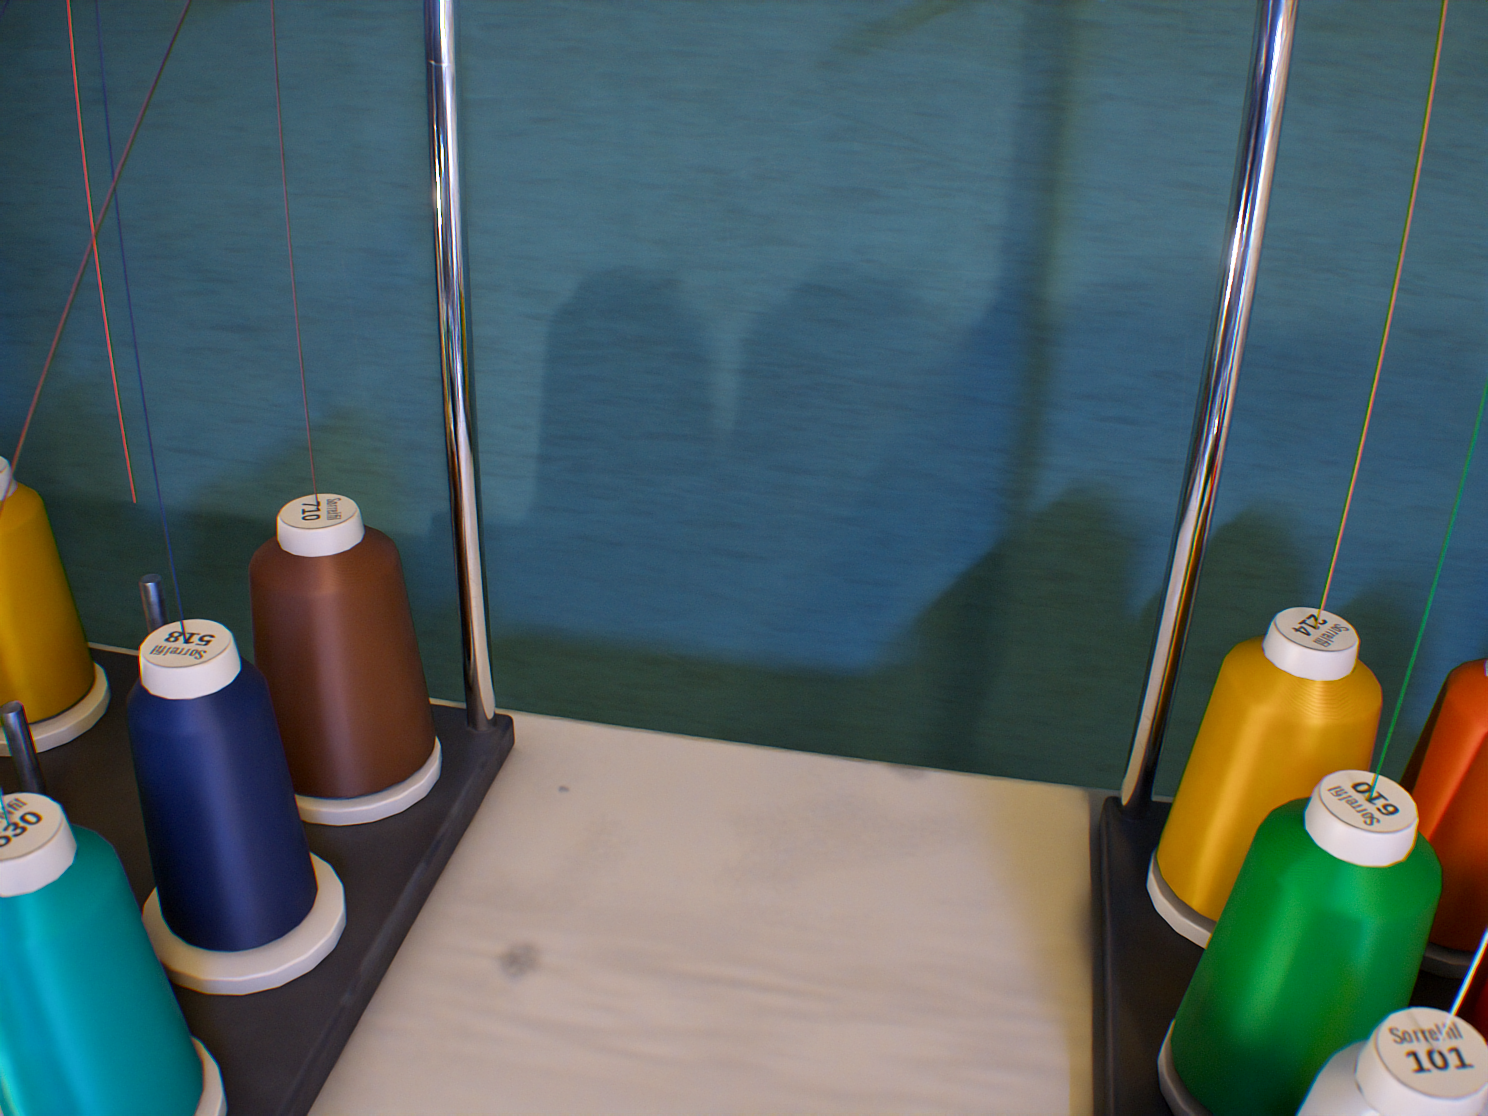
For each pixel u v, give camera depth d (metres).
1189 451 0.425
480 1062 0.398
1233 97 0.539
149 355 0.690
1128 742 0.688
